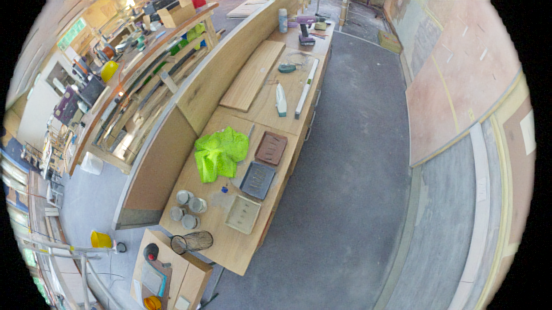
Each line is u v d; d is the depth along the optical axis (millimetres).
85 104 901
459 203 598
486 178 350
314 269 1201
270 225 1393
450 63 755
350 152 1579
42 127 1782
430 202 970
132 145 1618
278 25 1172
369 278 1081
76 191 1689
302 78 892
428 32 1112
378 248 1187
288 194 1485
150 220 604
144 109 1698
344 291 1071
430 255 689
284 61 962
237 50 765
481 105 416
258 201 661
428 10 934
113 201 1575
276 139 746
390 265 1090
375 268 1112
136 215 491
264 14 814
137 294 557
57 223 1296
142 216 535
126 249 1323
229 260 575
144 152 459
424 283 573
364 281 1078
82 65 834
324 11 2886
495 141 298
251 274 1228
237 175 710
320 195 1453
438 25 825
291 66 902
